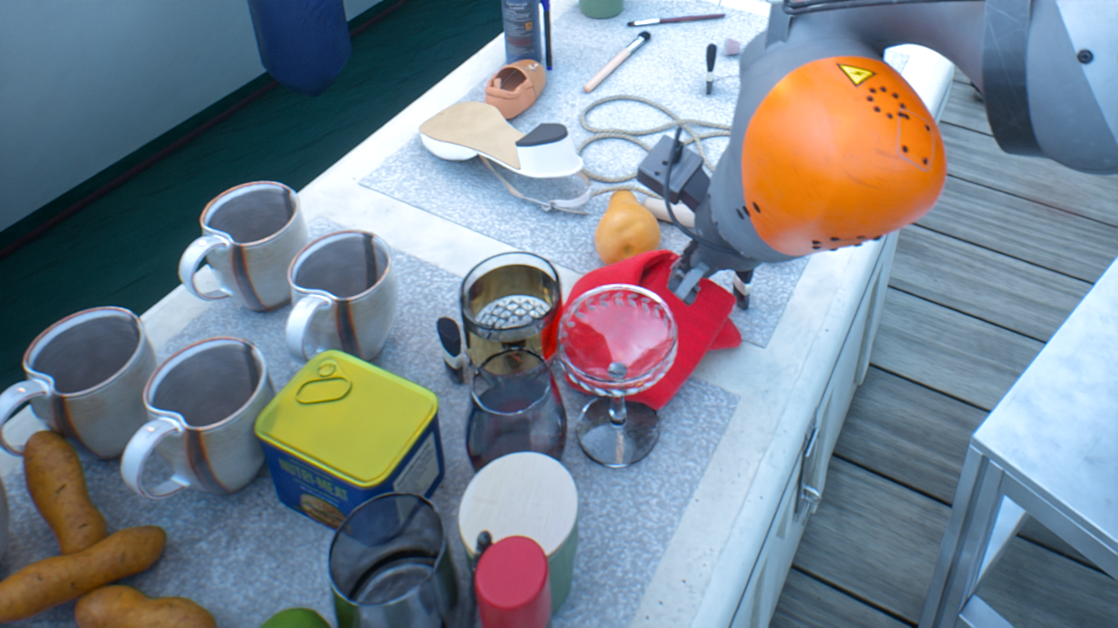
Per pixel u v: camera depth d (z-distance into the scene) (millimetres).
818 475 1207
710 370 860
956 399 1546
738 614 735
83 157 2255
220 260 841
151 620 615
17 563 682
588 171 1084
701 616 677
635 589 688
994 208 1949
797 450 823
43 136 2066
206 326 878
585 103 1211
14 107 1926
